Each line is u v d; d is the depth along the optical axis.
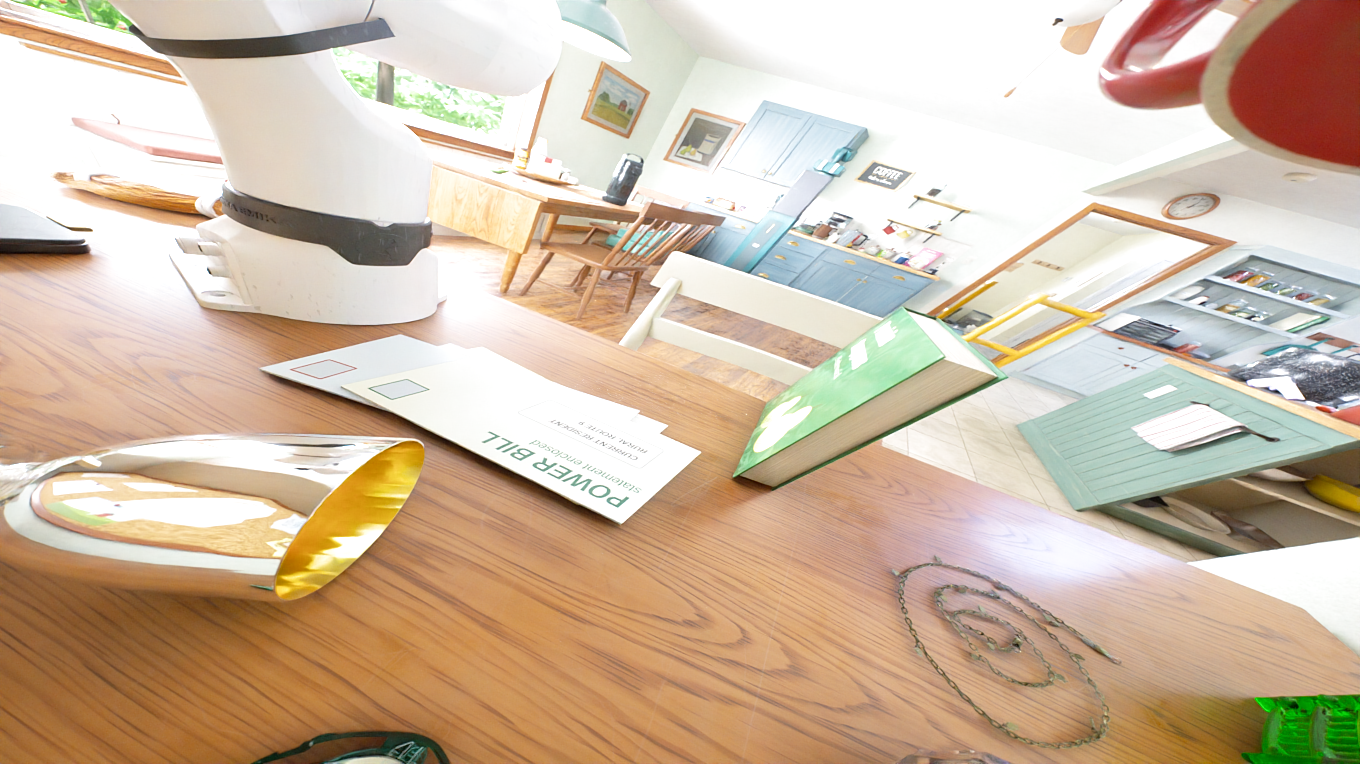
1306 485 1.554
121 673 0.129
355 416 0.257
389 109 2.351
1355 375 1.507
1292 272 3.019
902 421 0.234
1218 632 0.309
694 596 0.211
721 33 2.875
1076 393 3.820
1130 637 0.277
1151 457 1.656
